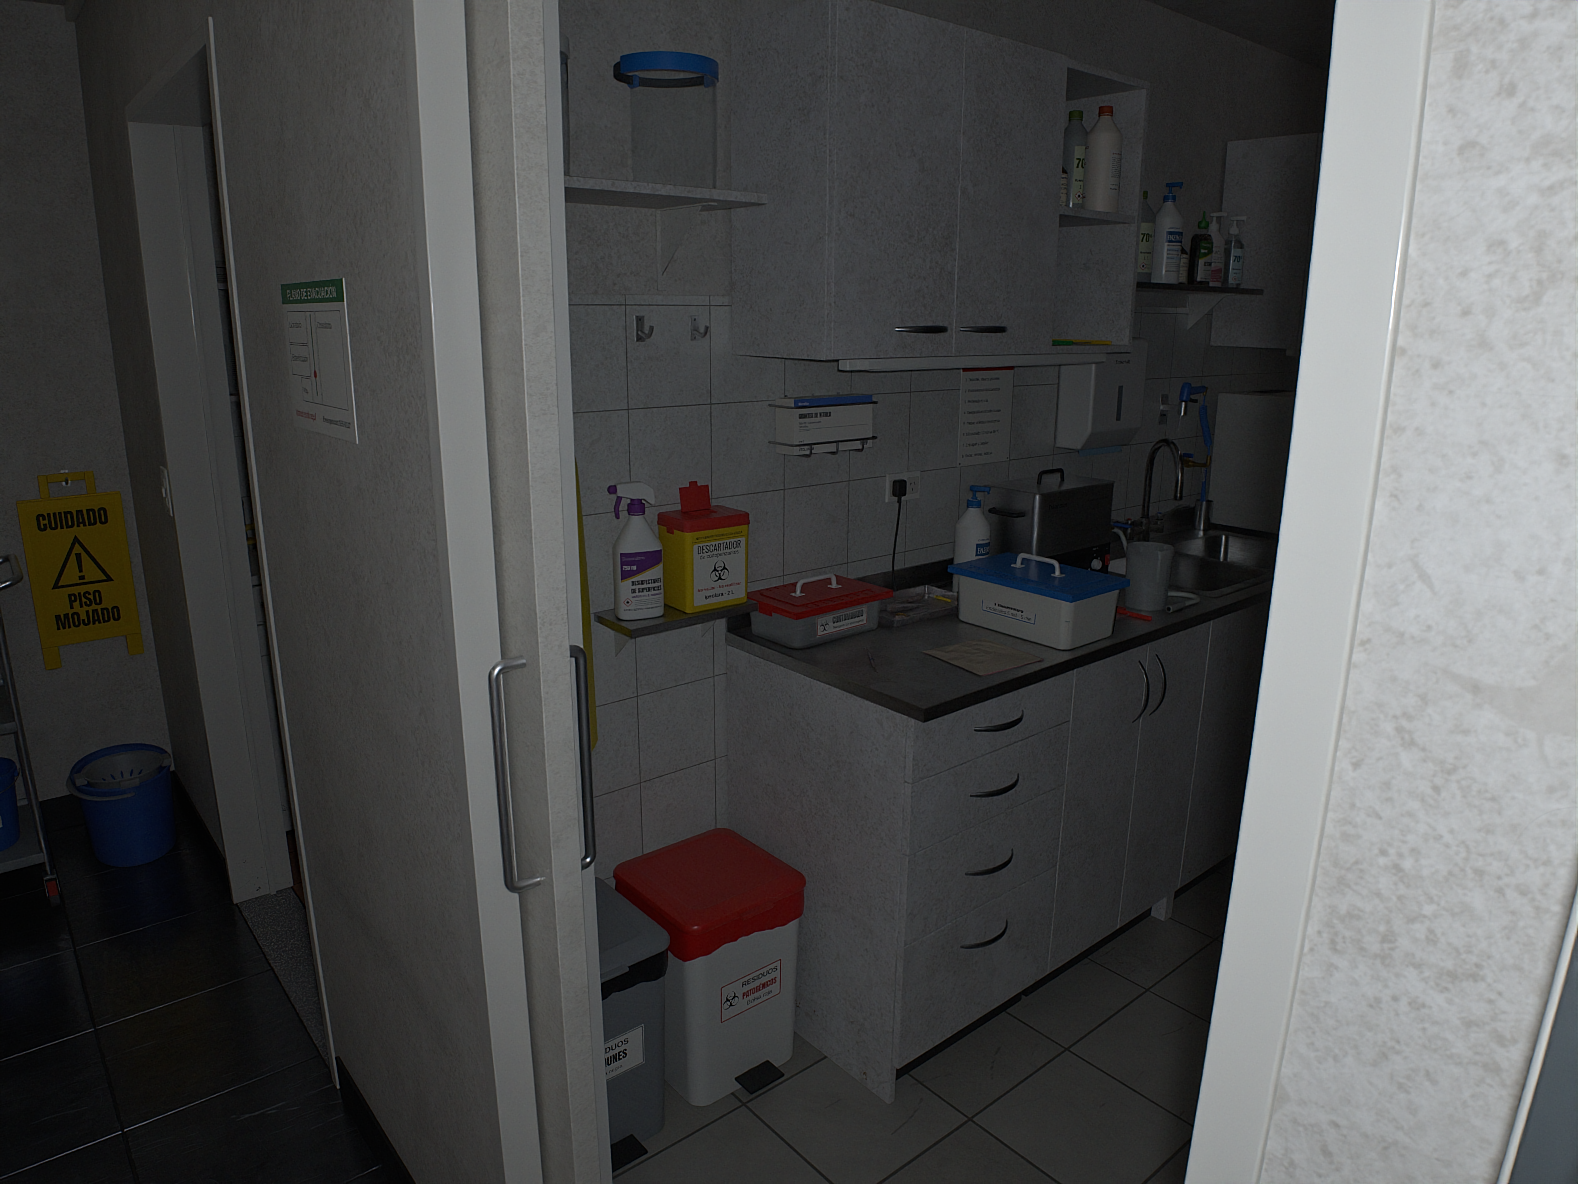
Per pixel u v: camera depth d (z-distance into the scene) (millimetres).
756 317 2084
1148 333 3150
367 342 1257
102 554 3119
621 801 2222
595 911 1368
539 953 1288
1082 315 2664
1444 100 358
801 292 1969
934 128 1984
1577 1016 296
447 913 1369
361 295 1249
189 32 1753
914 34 1905
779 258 2002
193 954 2591
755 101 1982
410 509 1228
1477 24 345
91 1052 2221
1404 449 389
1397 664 403
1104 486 2640
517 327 1062
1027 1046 2302
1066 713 2216
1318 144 3013
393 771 1451
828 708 2074
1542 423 351
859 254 1927
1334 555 410
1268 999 462
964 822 2058
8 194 2807
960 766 2011
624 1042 1925
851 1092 2163
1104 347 2515
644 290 2019
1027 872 2246
